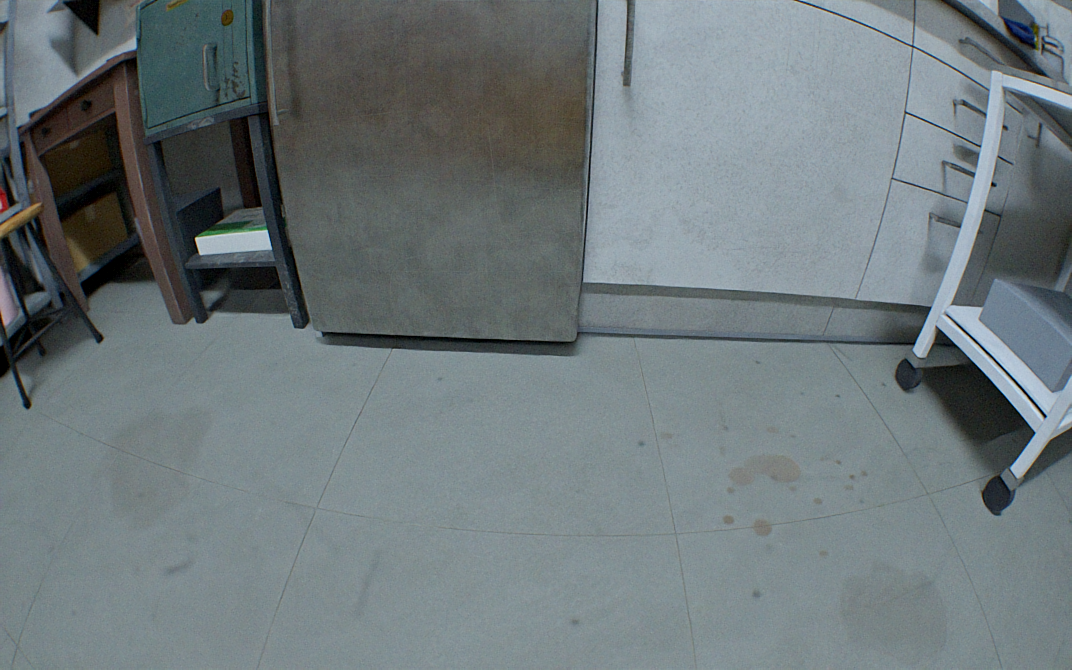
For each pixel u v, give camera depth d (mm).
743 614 408
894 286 760
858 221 690
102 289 1102
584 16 510
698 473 606
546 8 505
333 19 502
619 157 665
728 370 821
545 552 499
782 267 757
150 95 582
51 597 237
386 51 538
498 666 367
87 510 402
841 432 661
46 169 657
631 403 741
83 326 878
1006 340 516
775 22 513
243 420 653
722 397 753
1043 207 580
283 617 377
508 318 794
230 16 520
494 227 698
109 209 1108
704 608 422
